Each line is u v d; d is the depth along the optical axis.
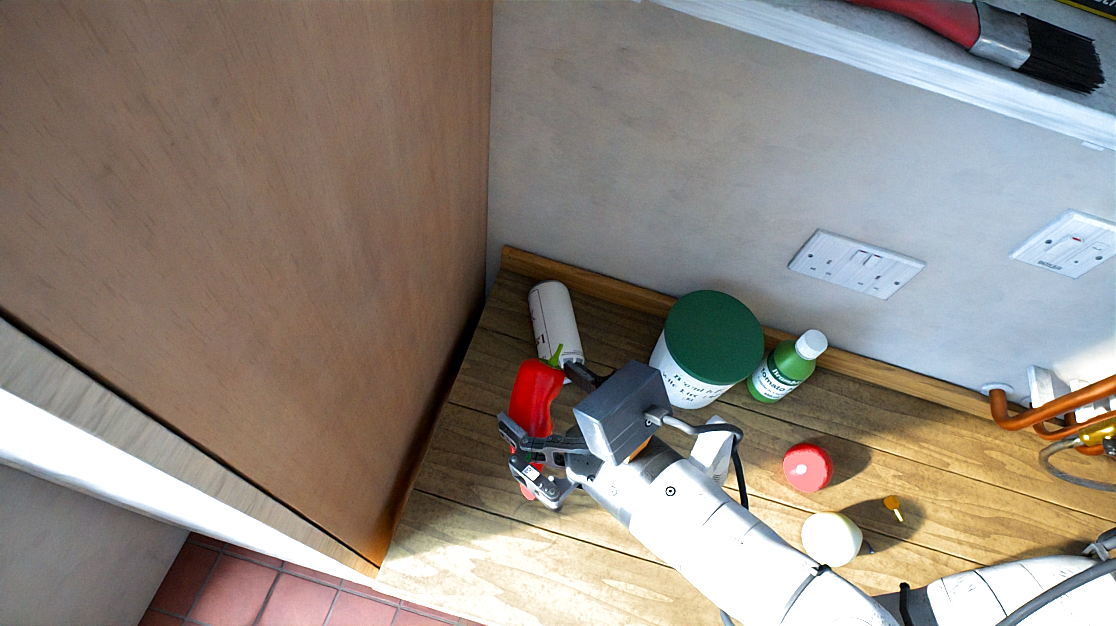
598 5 0.561
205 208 0.257
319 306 0.402
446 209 0.648
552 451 0.515
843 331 0.901
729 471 0.859
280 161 0.303
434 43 0.463
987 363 0.873
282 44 0.275
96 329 0.217
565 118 0.690
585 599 0.749
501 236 0.925
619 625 0.741
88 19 0.178
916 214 0.673
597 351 0.920
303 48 0.292
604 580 0.763
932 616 0.382
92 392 0.226
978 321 0.799
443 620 1.463
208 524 0.859
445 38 0.484
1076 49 0.328
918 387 0.941
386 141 0.429
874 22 0.330
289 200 0.323
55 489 1.001
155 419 0.281
